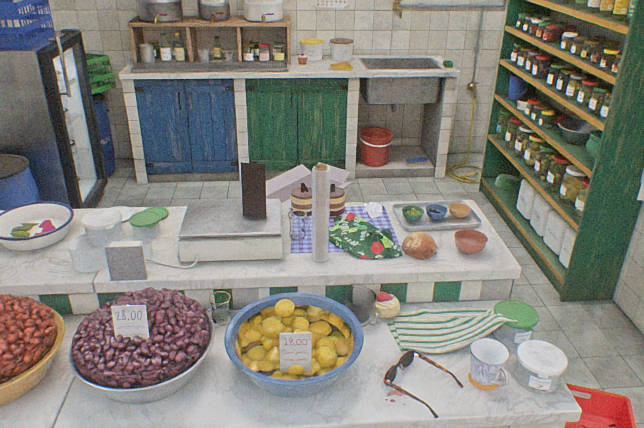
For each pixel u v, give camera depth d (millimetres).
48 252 1692
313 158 4333
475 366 1364
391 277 1630
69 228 1801
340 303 1676
